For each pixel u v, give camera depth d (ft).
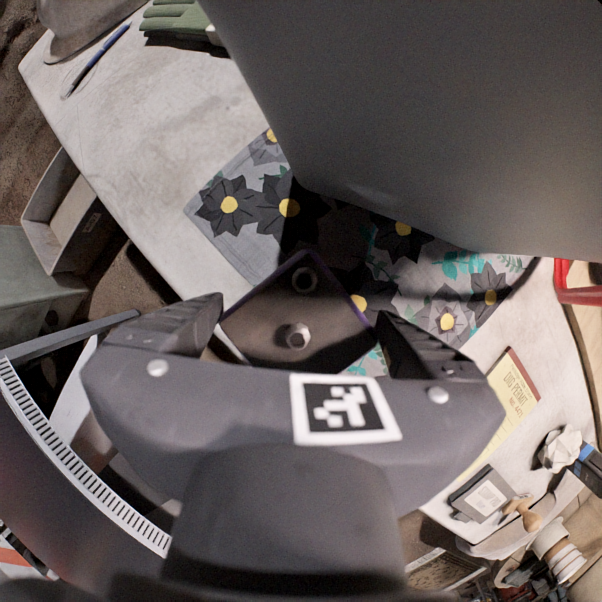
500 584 1.259
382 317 0.485
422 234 0.751
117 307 3.362
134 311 3.233
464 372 0.294
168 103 0.721
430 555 3.887
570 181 0.167
